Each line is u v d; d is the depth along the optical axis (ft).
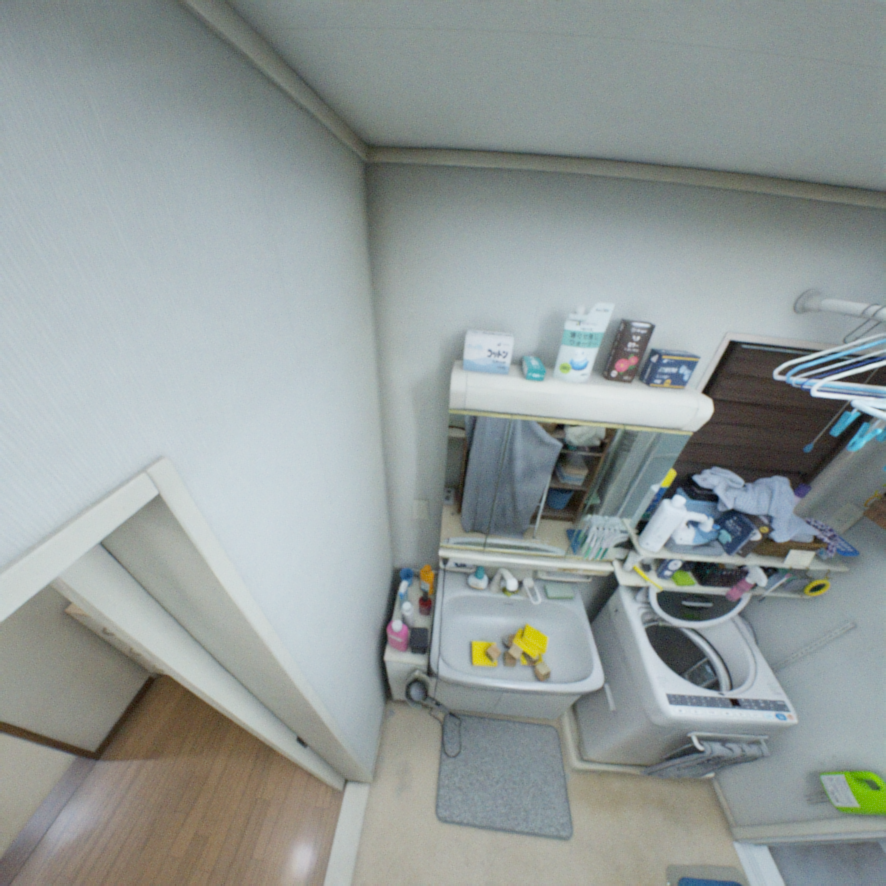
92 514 0.690
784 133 1.430
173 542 1.020
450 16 0.911
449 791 4.690
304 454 1.803
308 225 1.578
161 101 0.759
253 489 1.349
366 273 2.578
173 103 0.792
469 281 2.707
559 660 4.479
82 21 0.575
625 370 2.774
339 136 1.741
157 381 0.854
